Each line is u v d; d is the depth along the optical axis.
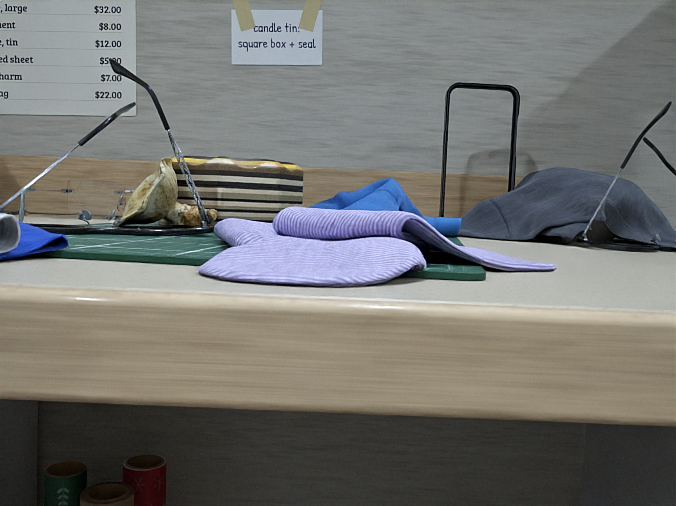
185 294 0.201
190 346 0.198
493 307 0.201
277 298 0.201
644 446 0.677
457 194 0.819
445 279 0.273
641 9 0.817
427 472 0.859
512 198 0.664
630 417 0.200
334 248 0.284
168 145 0.828
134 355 0.198
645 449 0.674
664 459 0.635
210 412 0.853
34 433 0.828
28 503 0.819
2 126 0.826
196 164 0.496
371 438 0.855
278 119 0.826
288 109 0.825
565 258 0.425
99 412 0.853
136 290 0.205
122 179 0.817
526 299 0.222
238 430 0.854
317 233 0.323
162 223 0.528
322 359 0.199
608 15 0.817
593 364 0.199
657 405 0.200
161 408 0.852
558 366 0.199
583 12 0.817
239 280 0.233
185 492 0.860
